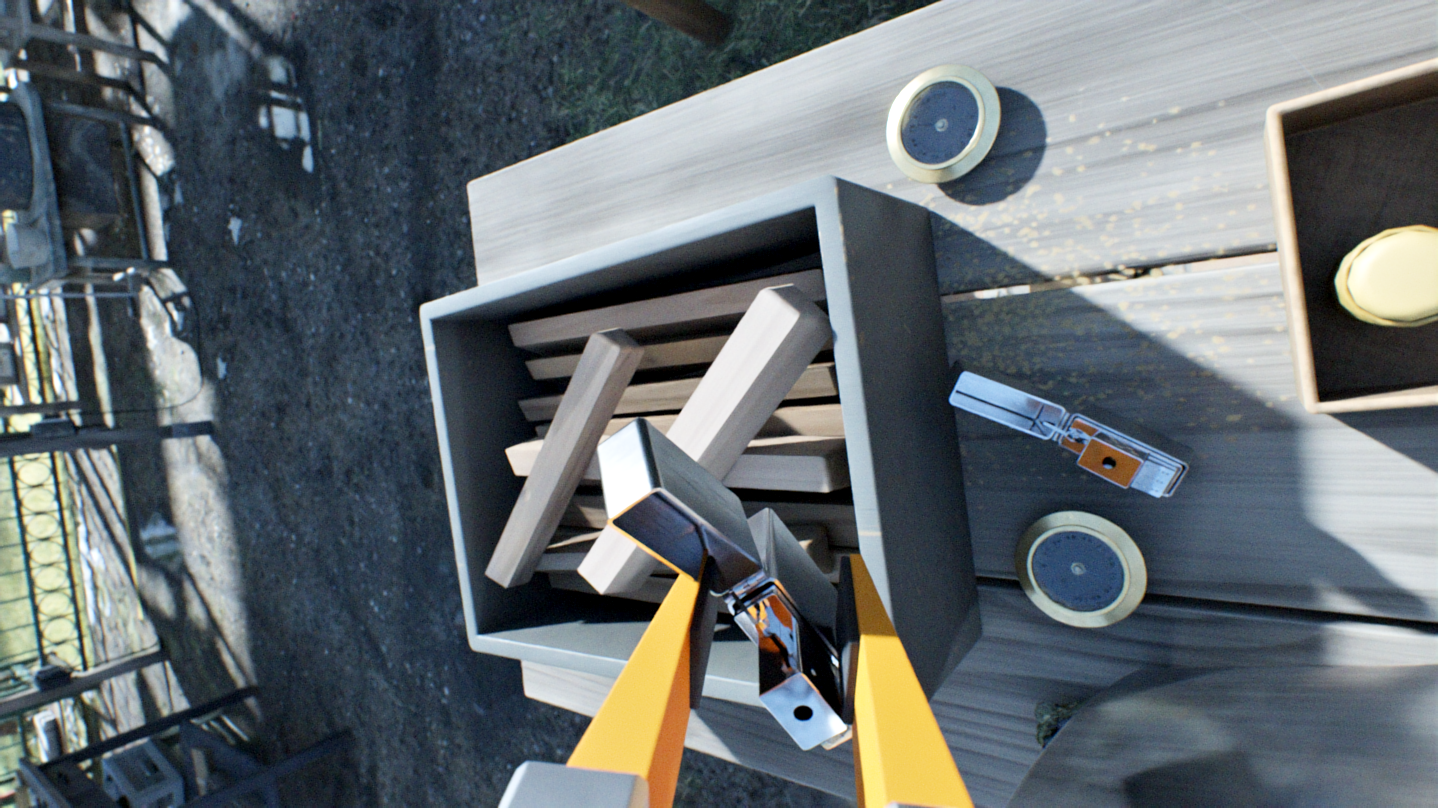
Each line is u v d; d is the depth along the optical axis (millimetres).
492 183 474
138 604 4065
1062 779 209
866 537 239
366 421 2342
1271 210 237
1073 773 209
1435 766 157
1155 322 260
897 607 241
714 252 297
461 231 1931
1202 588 260
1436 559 222
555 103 1666
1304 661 245
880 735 106
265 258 2655
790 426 301
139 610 4066
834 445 274
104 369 4012
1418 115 212
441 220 1980
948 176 287
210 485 3235
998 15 280
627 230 407
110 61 3418
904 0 1165
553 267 316
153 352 3498
